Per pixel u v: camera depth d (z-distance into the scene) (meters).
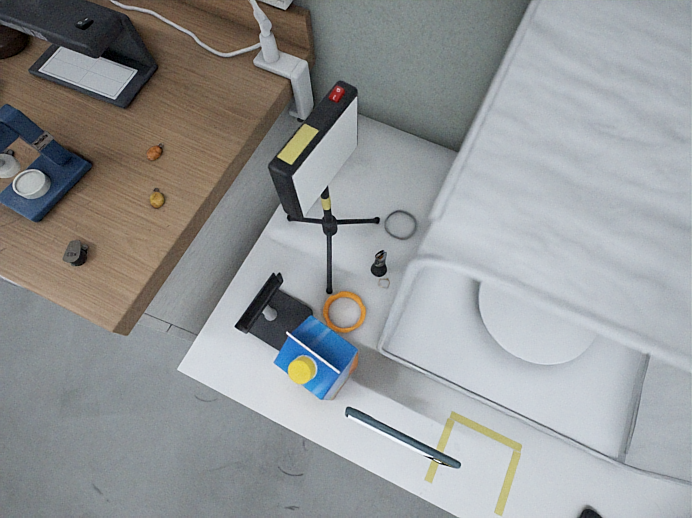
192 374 0.577
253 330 0.591
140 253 0.512
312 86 0.736
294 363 0.370
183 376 1.332
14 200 0.519
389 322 0.363
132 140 0.572
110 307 0.487
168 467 1.237
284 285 0.626
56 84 0.605
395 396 0.570
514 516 0.520
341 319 0.608
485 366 0.583
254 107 0.595
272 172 0.358
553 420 0.558
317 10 0.580
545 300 0.182
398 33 0.554
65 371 1.333
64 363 1.342
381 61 0.611
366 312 0.612
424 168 0.703
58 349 1.358
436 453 0.405
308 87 0.652
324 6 0.569
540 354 0.550
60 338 1.371
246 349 0.591
